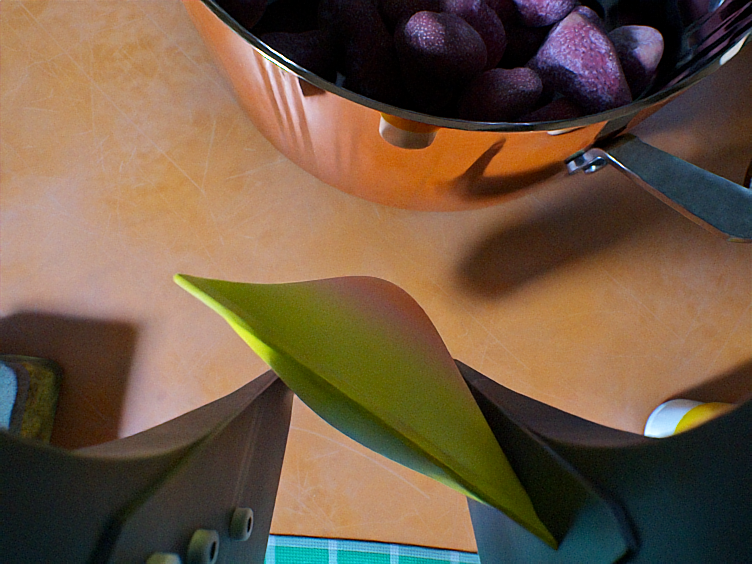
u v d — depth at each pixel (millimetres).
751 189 150
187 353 231
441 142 146
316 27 247
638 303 251
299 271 239
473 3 197
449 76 190
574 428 74
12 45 238
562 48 191
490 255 247
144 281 233
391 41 220
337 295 92
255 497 100
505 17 224
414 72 215
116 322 230
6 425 192
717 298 254
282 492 229
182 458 65
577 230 252
